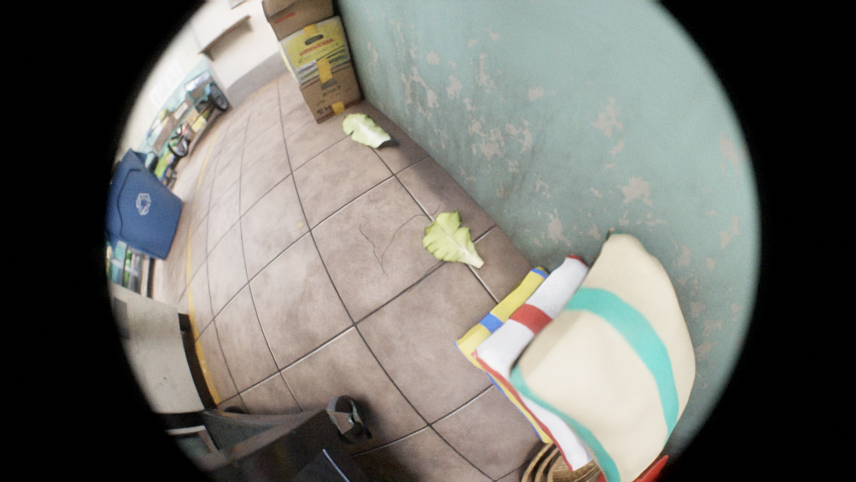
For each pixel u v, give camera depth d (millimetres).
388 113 635
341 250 475
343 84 606
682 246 97
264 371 345
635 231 162
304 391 337
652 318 86
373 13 258
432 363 375
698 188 58
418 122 501
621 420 54
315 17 285
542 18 95
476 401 337
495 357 205
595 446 65
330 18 322
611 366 79
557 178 246
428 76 327
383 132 624
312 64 448
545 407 96
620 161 142
